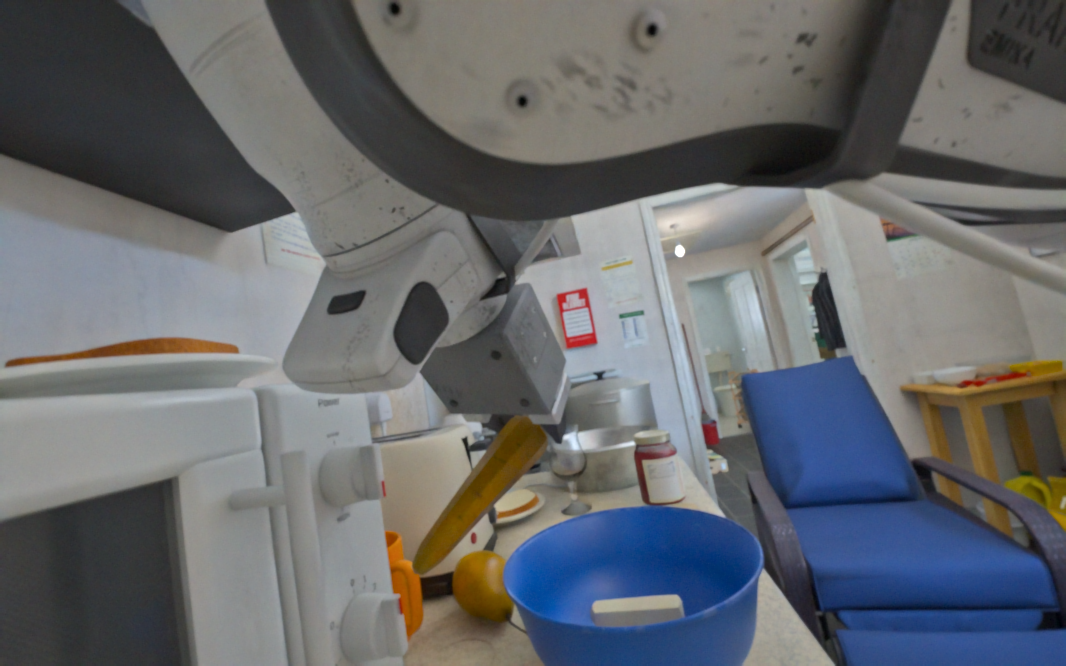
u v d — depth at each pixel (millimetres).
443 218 171
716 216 3852
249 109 135
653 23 57
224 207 502
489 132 68
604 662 236
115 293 415
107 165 383
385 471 487
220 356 240
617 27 58
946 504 1455
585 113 67
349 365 149
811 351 4688
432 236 168
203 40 124
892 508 1439
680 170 85
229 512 193
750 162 86
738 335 6685
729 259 5131
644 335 2388
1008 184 103
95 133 340
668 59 63
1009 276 2017
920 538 1174
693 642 229
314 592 182
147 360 208
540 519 674
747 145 82
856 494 1544
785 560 1189
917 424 2058
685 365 2321
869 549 1170
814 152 86
